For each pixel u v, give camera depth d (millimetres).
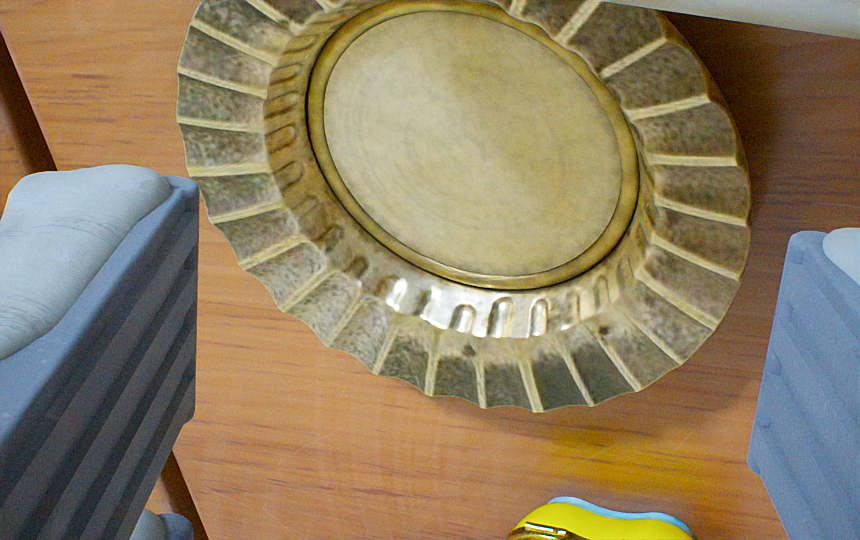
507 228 256
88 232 86
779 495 97
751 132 225
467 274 267
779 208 233
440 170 253
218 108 249
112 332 78
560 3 208
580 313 252
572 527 291
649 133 219
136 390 85
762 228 237
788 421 96
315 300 273
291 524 356
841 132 219
